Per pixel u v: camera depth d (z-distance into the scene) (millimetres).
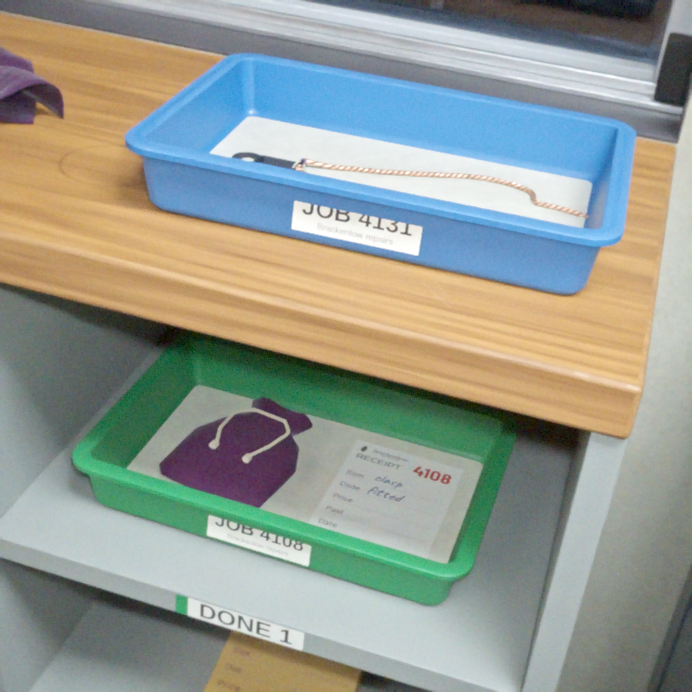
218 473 655
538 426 764
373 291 494
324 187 496
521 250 495
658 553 856
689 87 738
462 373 468
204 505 604
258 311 484
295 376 736
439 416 714
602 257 546
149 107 661
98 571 609
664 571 863
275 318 483
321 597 605
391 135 637
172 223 532
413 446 722
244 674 731
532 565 643
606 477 477
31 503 646
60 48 738
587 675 941
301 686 727
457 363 467
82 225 521
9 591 666
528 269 500
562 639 530
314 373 730
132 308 505
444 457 715
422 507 669
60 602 745
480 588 623
